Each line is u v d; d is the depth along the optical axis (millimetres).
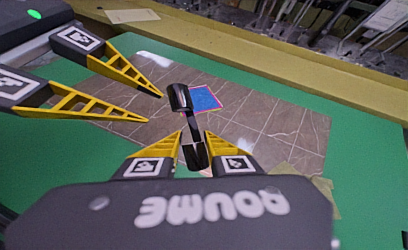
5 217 326
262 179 67
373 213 446
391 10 810
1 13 76
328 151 551
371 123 660
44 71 609
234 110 609
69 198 52
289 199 56
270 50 897
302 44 867
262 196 57
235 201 54
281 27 967
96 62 109
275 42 876
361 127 639
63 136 468
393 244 407
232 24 908
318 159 527
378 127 651
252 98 660
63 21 103
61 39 96
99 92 580
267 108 637
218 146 121
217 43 872
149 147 107
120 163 443
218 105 607
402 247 405
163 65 716
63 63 647
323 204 55
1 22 74
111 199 52
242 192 58
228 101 633
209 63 769
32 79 81
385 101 747
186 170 453
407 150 902
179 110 152
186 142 504
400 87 815
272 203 54
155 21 933
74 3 942
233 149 110
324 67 860
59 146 450
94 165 431
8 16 77
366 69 805
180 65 731
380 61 794
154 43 813
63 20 103
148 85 134
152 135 504
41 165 415
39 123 483
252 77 745
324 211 52
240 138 538
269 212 50
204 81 686
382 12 831
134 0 1015
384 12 827
